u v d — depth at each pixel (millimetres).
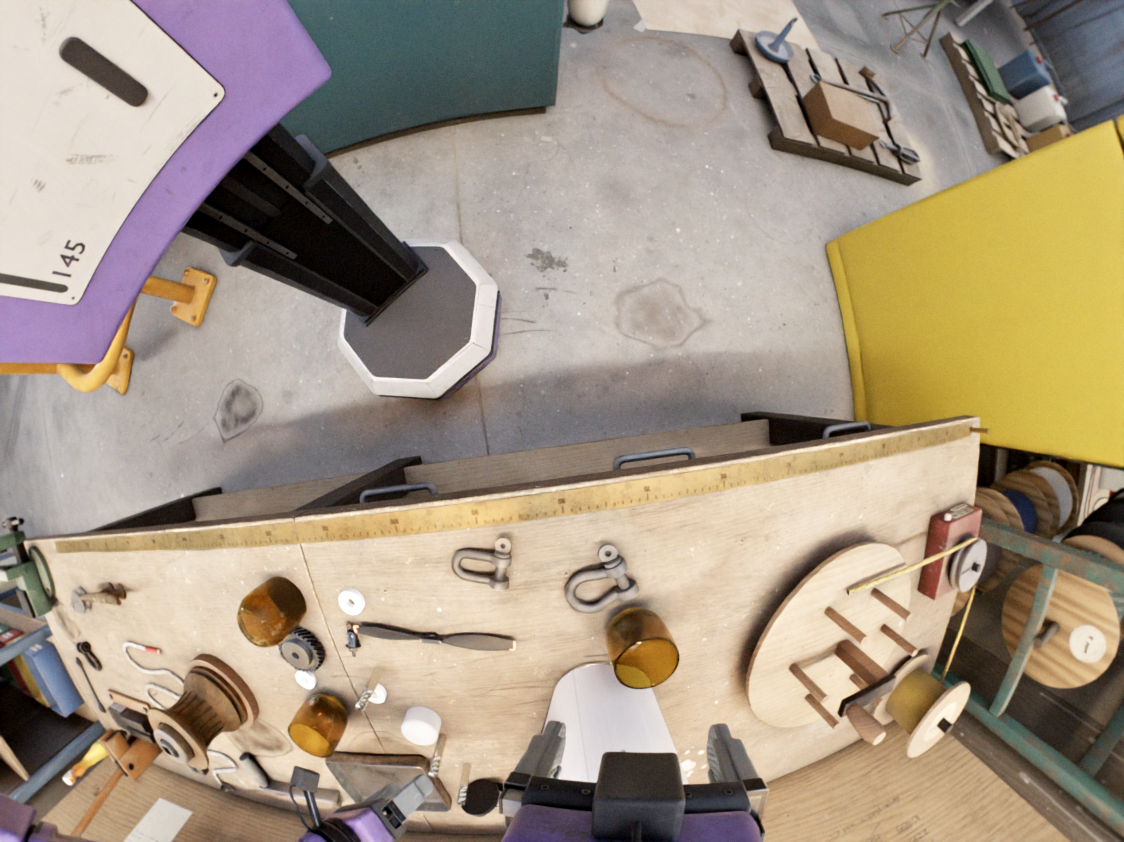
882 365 1129
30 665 447
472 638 458
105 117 73
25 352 115
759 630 486
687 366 1313
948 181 1168
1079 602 282
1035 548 369
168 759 527
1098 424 336
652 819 91
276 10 97
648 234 1233
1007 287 523
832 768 528
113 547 430
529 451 1143
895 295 965
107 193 109
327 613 457
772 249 1248
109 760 474
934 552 462
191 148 139
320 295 730
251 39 104
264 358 1243
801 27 1011
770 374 1327
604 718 374
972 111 1043
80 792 331
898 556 424
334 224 556
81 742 464
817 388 1341
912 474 461
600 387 1315
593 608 451
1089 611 256
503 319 1267
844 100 895
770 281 1269
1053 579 322
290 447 1303
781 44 932
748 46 970
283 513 466
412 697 482
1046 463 745
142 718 468
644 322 1284
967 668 593
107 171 98
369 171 1146
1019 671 358
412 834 543
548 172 1182
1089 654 235
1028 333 498
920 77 1030
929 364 897
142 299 1146
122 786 419
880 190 1194
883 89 956
